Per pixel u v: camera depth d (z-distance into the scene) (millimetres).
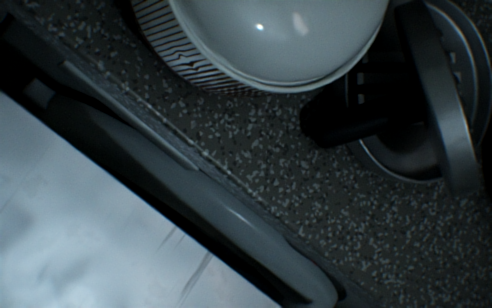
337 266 421
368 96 420
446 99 325
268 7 275
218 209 631
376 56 423
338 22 291
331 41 292
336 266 421
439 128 328
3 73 846
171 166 628
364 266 429
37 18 335
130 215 474
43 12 335
